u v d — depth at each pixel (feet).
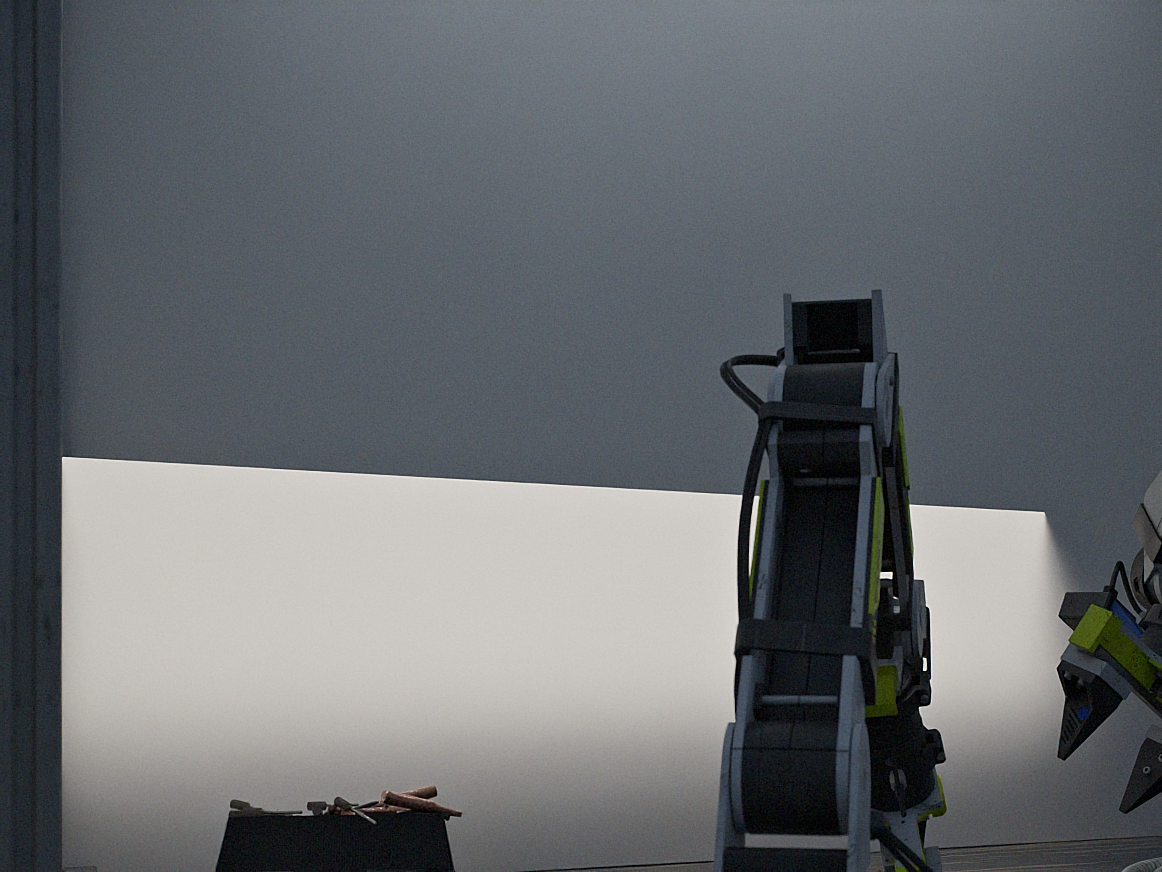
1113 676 4.629
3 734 2.605
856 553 3.529
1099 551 6.623
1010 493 6.552
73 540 5.772
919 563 6.453
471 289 6.122
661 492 6.241
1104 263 6.691
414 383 6.058
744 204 6.370
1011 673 6.514
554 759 6.102
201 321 5.904
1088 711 4.660
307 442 5.964
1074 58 6.708
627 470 6.217
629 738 6.167
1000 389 6.564
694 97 6.347
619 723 6.162
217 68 5.960
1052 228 6.649
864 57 6.508
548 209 6.200
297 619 5.925
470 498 6.082
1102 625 4.624
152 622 5.816
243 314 5.937
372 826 4.545
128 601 5.802
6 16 2.660
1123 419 6.675
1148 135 6.763
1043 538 6.573
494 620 6.079
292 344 5.969
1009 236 6.606
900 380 6.474
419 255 6.086
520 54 6.206
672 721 6.206
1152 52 6.786
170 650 5.824
